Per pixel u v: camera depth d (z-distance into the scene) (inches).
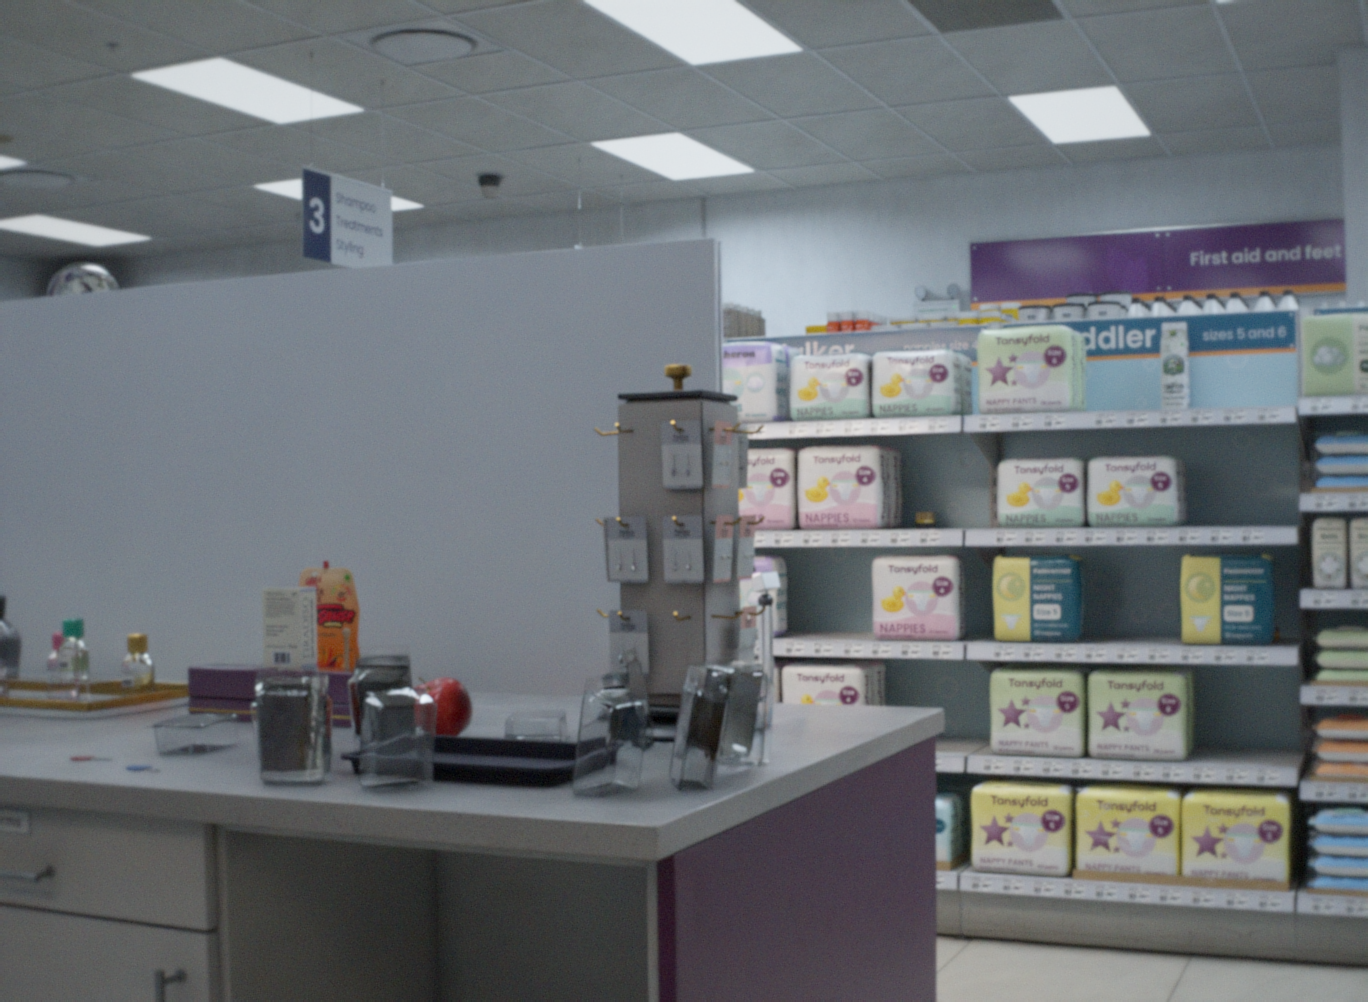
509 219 459.40
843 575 204.80
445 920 79.64
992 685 182.81
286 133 354.56
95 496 116.44
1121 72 312.93
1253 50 296.53
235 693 85.20
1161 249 387.27
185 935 65.62
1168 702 174.85
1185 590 173.95
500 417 104.14
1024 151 382.85
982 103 337.68
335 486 108.80
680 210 438.30
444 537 105.79
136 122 339.45
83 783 65.81
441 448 105.76
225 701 85.48
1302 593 168.18
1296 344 182.63
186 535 113.45
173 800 63.89
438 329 105.71
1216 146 376.76
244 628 111.74
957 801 186.51
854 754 74.16
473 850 60.89
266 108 331.39
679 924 57.13
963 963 171.53
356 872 73.74
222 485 112.23
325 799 61.09
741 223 431.33
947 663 199.63
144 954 66.53
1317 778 168.44
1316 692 167.71
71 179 395.56
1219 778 171.70
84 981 67.94
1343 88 293.03
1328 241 371.77
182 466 113.48
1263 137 367.09
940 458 199.55
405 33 291.96
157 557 114.43
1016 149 380.72
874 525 188.03
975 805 180.60
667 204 439.80
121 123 340.69
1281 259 376.13
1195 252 384.06
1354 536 166.75
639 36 287.08
